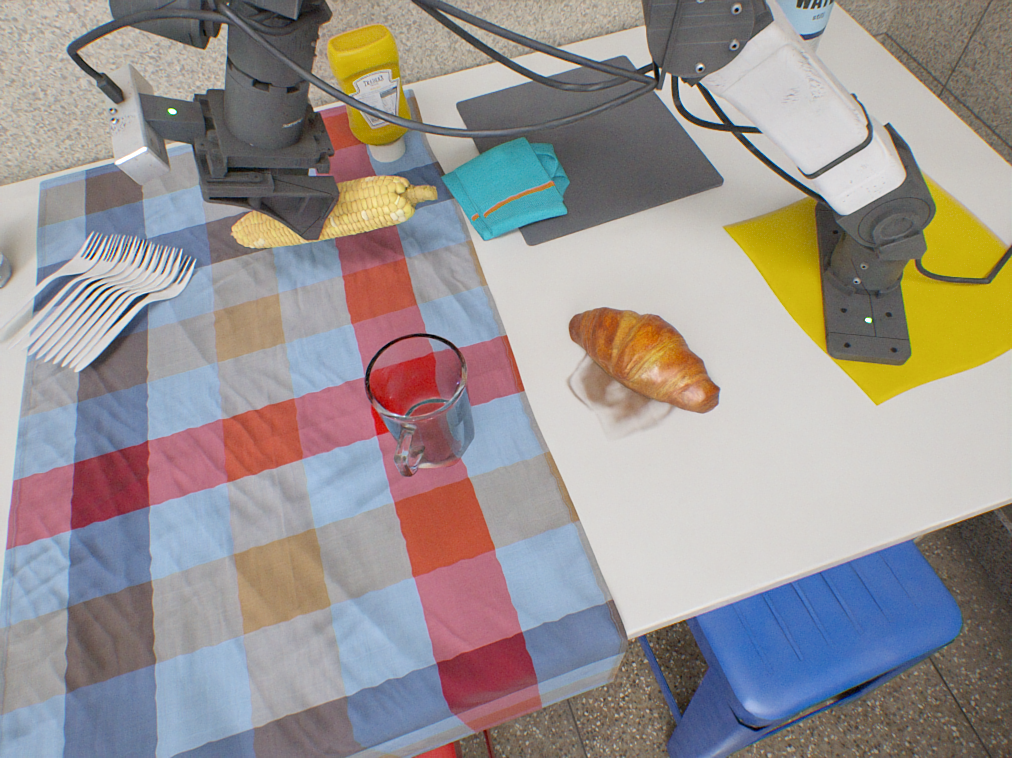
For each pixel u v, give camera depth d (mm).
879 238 569
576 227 733
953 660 1145
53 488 608
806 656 755
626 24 940
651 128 810
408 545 560
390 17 832
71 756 492
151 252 738
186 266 732
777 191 748
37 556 575
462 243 735
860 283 639
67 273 733
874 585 791
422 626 526
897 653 749
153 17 411
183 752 487
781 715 730
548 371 643
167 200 800
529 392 632
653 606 524
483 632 519
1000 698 1112
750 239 712
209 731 494
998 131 953
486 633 519
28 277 749
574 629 514
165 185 814
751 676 747
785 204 737
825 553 537
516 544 555
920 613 771
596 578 536
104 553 573
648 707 1136
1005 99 929
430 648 516
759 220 725
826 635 764
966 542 1243
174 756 486
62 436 637
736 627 775
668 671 1164
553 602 528
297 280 721
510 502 575
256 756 483
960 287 664
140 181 471
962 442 579
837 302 650
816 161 523
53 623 544
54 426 643
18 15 711
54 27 730
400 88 745
